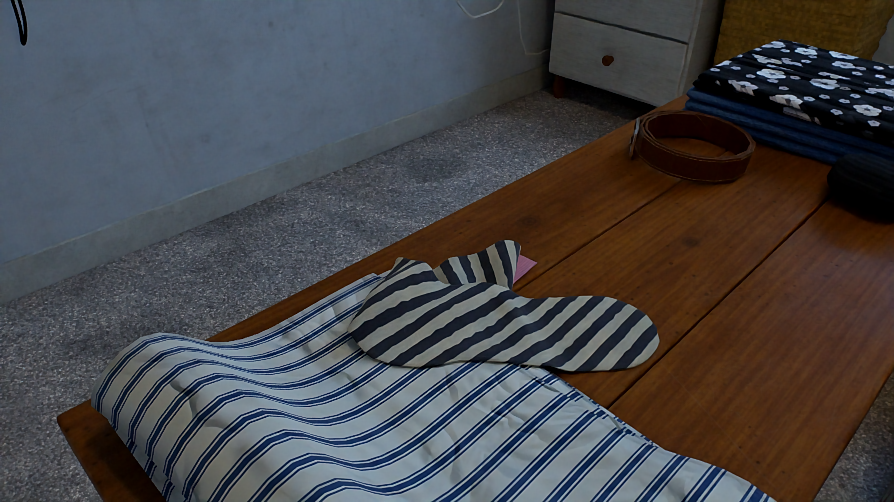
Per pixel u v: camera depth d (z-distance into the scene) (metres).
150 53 1.320
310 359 0.462
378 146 1.870
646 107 2.189
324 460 0.336
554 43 2.119
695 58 1.848
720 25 1.874
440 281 0.533
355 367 0.458
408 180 1.753
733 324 0.528
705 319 0.533
